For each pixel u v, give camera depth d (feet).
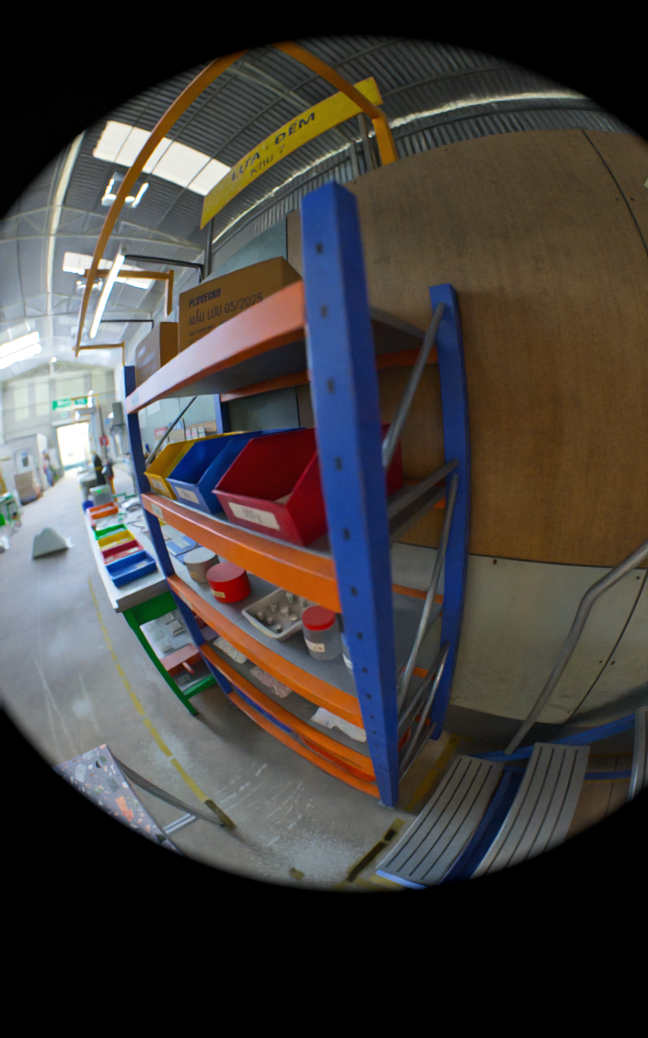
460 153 1.362
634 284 1.073
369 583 0.957
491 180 1.355
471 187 1.466
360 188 1.955
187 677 3.515
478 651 2.355
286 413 3.086
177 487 2.084
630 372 1.284
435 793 1.570
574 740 1.274
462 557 2.120
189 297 1.574
